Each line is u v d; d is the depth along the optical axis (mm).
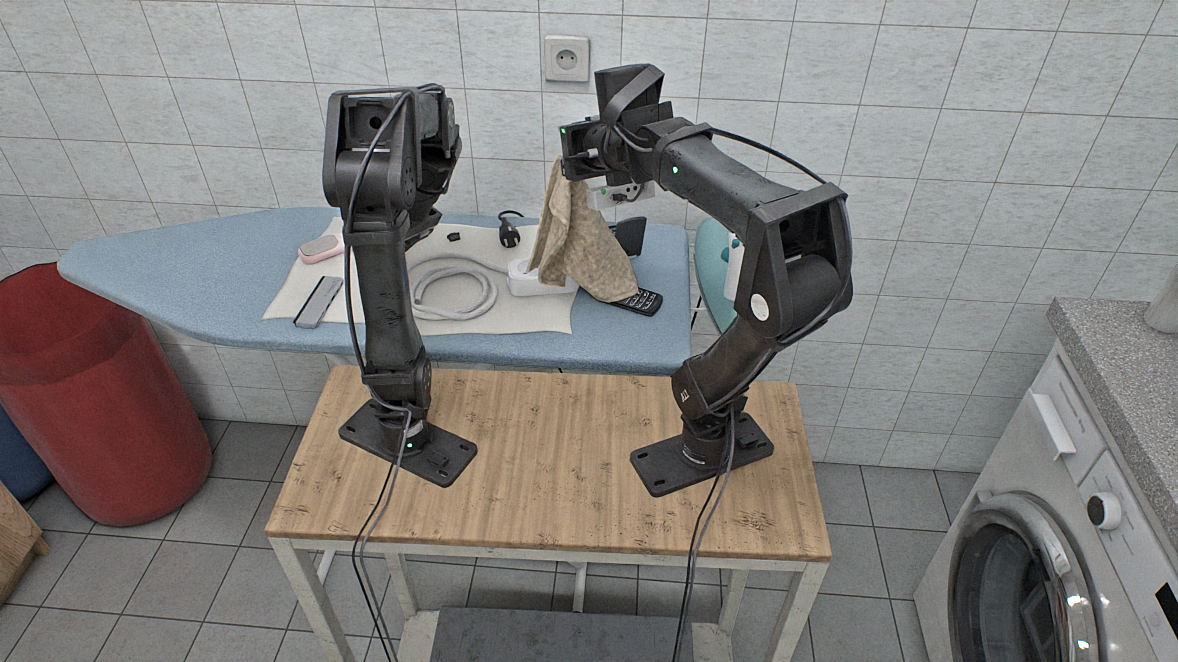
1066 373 1219
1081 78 1359
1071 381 1205
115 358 1664
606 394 1113
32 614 1774
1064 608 1113
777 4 1322
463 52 1427
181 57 1482
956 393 1899
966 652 1431
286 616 1774
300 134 1573
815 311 709
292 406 2155
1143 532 1008
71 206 1749
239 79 1503
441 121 1036
